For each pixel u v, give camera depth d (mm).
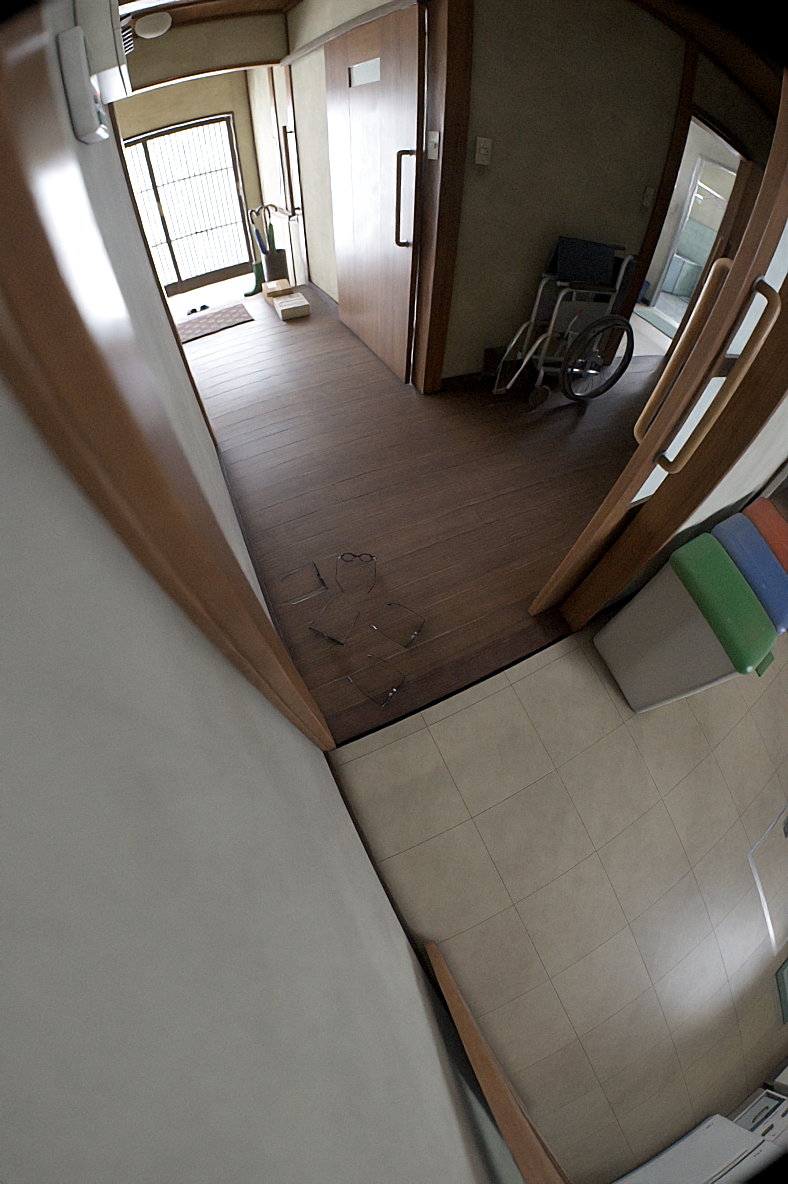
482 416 1940
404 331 1783
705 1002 685
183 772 179
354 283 1995
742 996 638
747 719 1195
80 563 151
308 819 450
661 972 806
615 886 992
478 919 991
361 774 1210
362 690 1331
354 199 1475
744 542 885
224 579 291
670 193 1027
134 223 704
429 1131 136
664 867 995
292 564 1551
